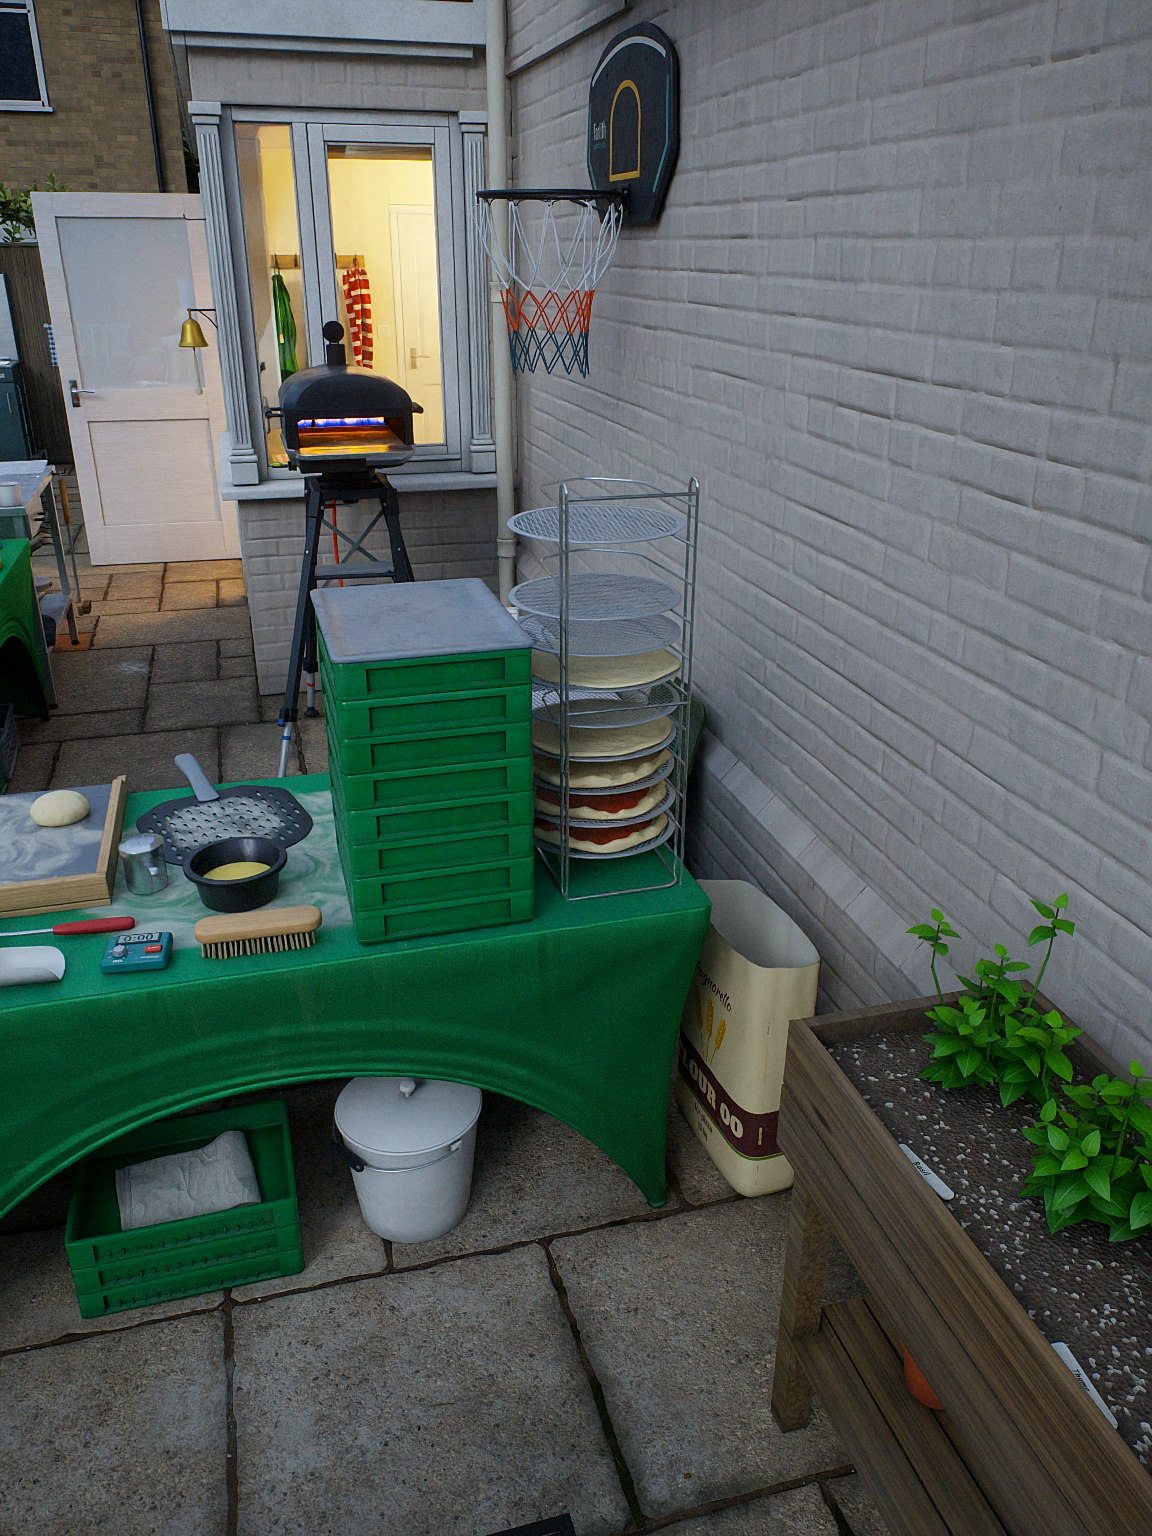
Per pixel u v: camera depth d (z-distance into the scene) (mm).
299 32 4178
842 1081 1565
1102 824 1725
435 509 5041
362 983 1925
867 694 2367
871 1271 1514
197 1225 2145
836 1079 1568
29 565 4586
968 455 1942
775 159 2490
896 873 2321
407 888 1916
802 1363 1832
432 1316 2166
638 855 2227
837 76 2209
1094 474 1668
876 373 2201
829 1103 1586
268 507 4849
